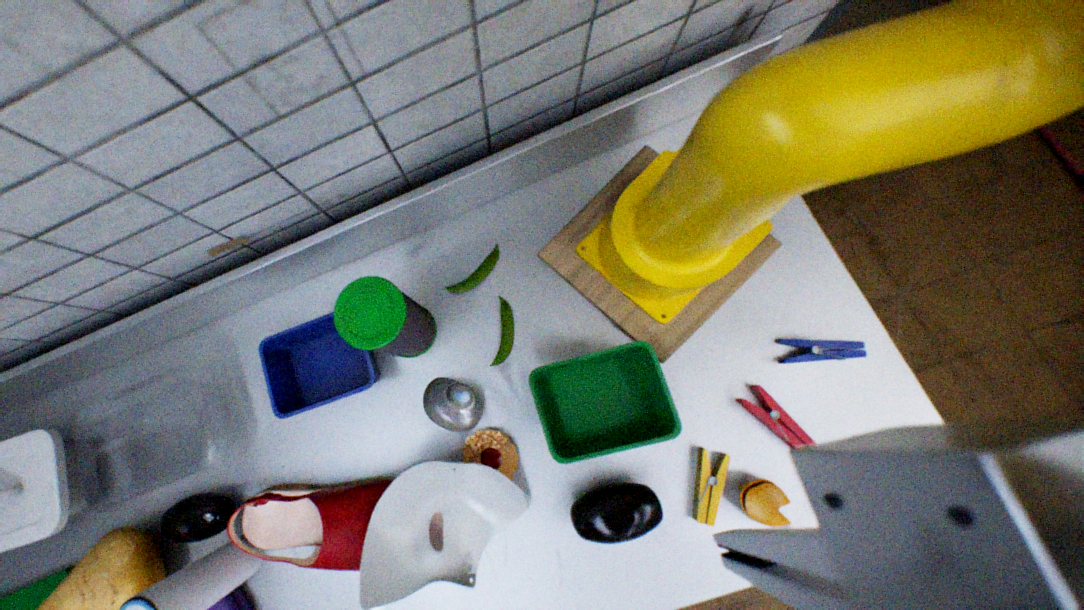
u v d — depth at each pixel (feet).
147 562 1.575
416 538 1.489
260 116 1.053
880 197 4.023
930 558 0.477
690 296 1.518
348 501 1.500
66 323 1.671
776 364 1.473
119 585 1.498
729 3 1.286
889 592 0.525
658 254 1.301
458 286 1.707
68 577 1.517
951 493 0.449
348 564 1.456
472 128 1.417
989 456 0.418
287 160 1.240
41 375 1.792
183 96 0.926
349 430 1.715
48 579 1.796
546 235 1.701
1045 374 3.566
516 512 1.522
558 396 1.586
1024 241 3.752
